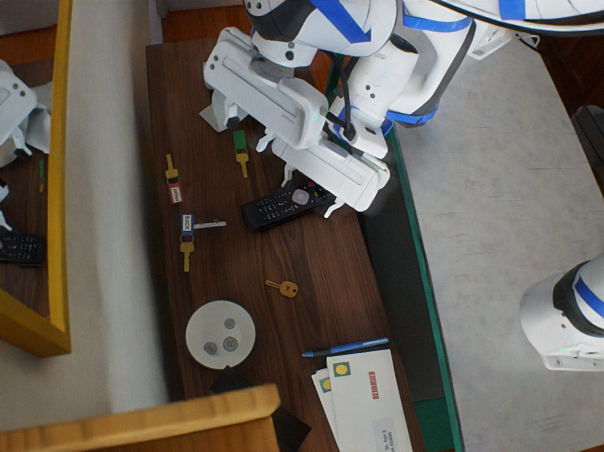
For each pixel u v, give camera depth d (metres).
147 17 1.642
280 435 0.554
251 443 0.230
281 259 0.806
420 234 0.846
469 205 0.883
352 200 0.804
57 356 0.284
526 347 0.773
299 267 0.804
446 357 0.753
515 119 1.000
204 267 0.781
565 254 0.866
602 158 1.560
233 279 0.779
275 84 0.628
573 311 0.672
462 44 0.676
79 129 0.444
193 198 0.833
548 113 1.026
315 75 2.056
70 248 0.359
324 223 0.847
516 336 0.779
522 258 0.848
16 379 0.217
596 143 1.559
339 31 0.477
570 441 0.708
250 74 0.648
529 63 1.093
